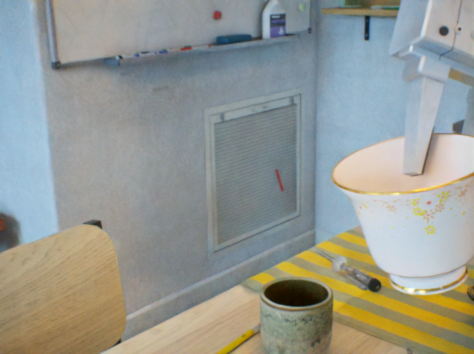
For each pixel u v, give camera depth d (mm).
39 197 2008
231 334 835
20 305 940
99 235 1035
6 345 927
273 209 2718
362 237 1115
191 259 2429
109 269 1053
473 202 396
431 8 428
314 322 740
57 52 1868
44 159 1940
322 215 2910
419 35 428
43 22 1841
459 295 917
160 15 2108
